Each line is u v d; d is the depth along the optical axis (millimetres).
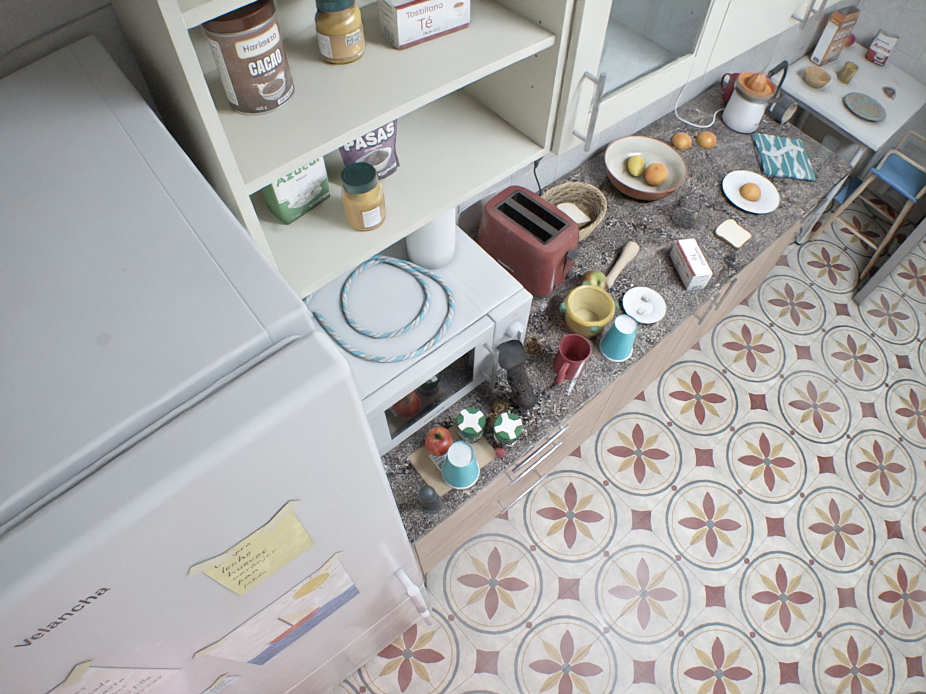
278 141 754
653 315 1567
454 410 1431
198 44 801
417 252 1270
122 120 573
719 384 2494
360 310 1256
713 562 2098
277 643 870
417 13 827
